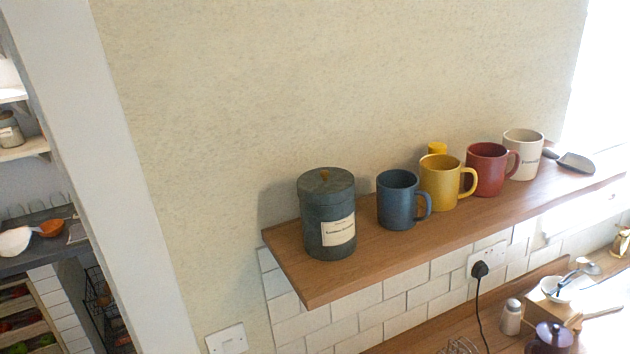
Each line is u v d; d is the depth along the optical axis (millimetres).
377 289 1065
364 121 852
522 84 1010
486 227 790
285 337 989
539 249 1339
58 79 579
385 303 1102
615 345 1164
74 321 2072
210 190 765
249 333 949
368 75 813
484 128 1014
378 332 1138
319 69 763
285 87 748
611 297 1299
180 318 828
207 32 655
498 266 1266
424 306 1184
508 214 820
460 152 1011
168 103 672
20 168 2125
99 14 584
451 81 909
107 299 2211
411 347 1216
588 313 1256
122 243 714
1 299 2020
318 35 736
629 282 1422
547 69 1027
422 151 955
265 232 837
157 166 705
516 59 967
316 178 725
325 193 676
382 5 766
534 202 849
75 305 2094
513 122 1051
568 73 1067
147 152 689
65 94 590
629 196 1441
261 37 694
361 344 1127
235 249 841
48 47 559
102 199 670
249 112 738
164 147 698
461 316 1272
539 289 1235
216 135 728
